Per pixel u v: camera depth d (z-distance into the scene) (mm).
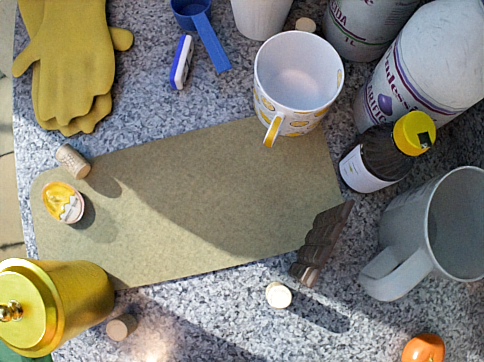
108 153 399
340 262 375
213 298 371
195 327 366
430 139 245
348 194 388
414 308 363
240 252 377
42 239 382
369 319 363
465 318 357
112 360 359
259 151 396
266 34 407
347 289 370
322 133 398
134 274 374
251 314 367
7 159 1339
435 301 363
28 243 384
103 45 402
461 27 195
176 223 383
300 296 370
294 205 385
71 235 382
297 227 380
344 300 368
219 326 366
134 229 383
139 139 404
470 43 196
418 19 233
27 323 230
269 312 367
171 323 367
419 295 365
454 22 199
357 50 387
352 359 355
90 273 334
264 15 360
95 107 403
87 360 358
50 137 407
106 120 409
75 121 402
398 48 262
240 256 376
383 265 337
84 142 405
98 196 390
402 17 316
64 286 258
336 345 359
